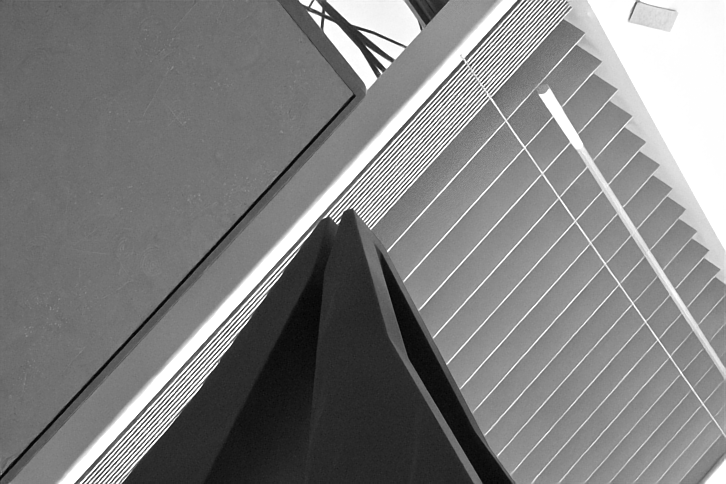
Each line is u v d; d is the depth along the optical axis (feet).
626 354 4.920
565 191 4.330
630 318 4.823
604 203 4.421
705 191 4.503
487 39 3.662
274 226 3.593
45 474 3.525
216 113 2.226
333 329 0.531
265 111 2.285
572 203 4.305
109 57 2.057
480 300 4.278
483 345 4.365
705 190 4.501
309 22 2.250
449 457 0.423
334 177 3.579
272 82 2.265
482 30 3.635
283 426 0.538
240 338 0.564
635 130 4.372
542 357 4.578
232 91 2.224
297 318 0.565
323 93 2.343
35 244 2.136
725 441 5.649
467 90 3.709
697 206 4.558
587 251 4.526
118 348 2.338
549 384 4.679
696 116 4.275
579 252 4.383
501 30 3.689
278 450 0.531
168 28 2.095
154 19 2.072
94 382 2.336
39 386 2.275
